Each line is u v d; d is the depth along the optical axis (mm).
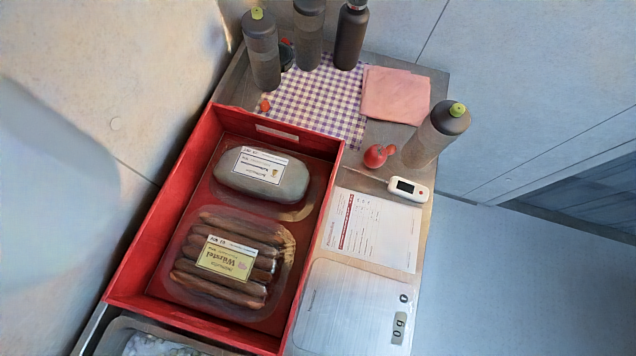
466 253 1483
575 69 713
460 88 877
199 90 637
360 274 562
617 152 925
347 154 682
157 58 480
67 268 78
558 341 1349
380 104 739
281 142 641
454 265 1455
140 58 444
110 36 382
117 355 483
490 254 1488
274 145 667
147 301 483
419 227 624
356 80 769
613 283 1469
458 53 768
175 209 559
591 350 1343
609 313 1412
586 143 932
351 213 627
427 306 1372
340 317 531
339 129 706
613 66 678
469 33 708
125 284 470
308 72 769
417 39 766
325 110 726
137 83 453
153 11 442
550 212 1598
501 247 1506
